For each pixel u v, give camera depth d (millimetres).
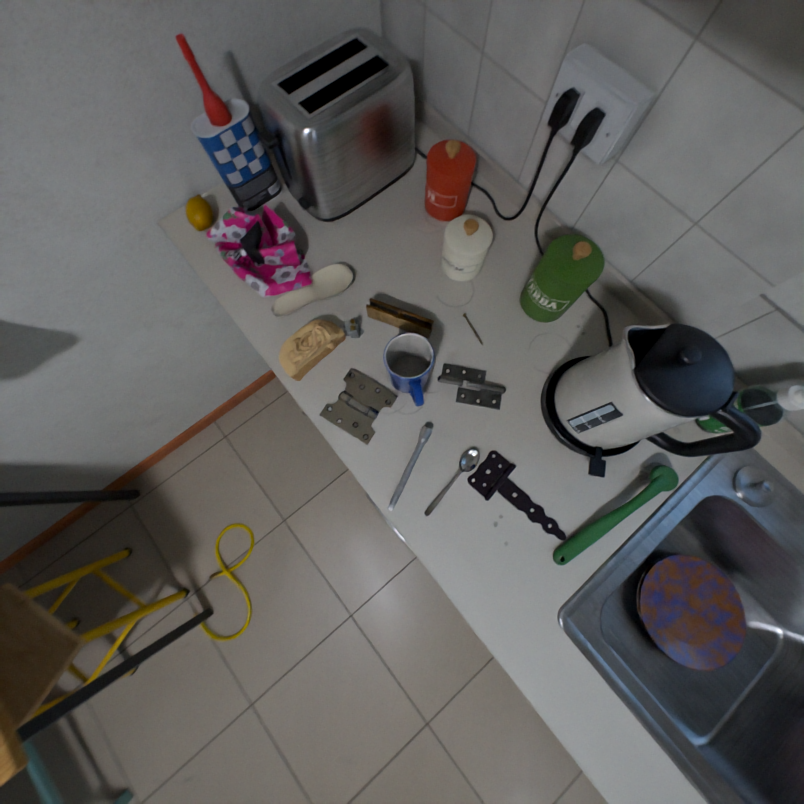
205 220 686
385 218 724
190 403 1317
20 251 619
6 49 448
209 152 596
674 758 486
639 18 408
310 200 667
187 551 1381
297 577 1360
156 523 1408
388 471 590
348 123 564
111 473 1334
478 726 1238
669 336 419
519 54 540
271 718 1240
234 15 563
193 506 1426
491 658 1294
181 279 877
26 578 1353
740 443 424
